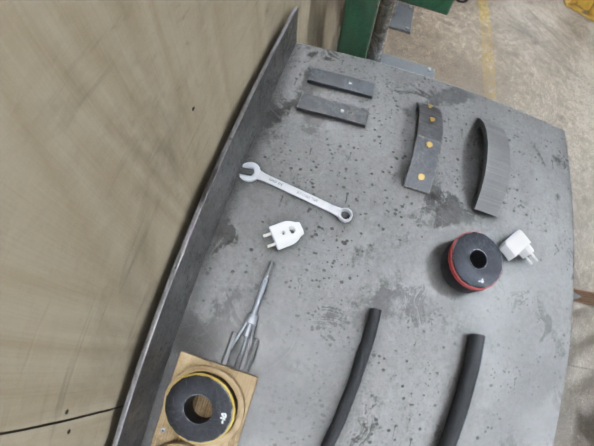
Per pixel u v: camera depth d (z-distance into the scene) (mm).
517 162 654
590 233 1592
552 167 655
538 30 2205
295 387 500
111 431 415
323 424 482
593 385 1306
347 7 919
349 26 983
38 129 198
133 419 412
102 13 215
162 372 492
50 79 193
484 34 2104
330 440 457
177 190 462
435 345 526
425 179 609
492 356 519
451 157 649
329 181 620
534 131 687
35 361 245
